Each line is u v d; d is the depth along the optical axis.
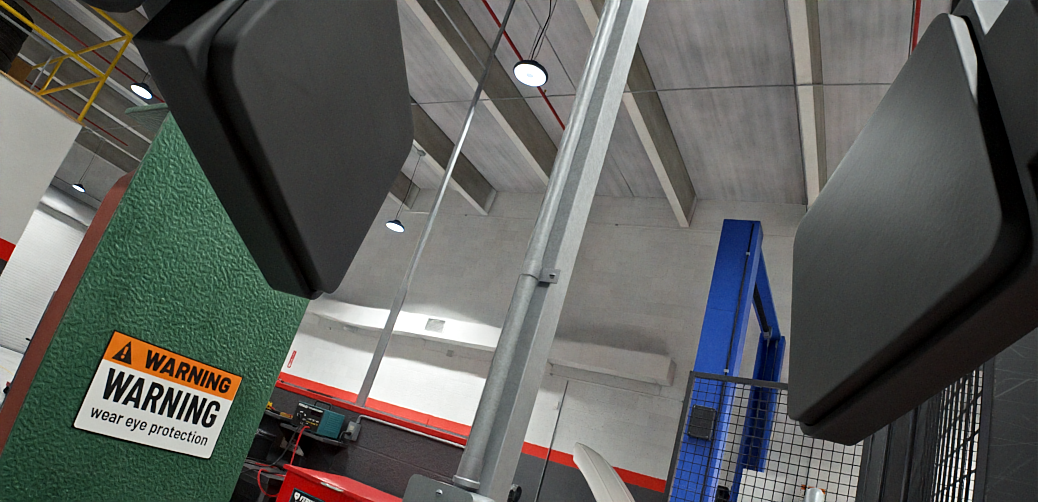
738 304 4.723
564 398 8.970
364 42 0.066
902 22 5.215
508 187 10.982
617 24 0.733
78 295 0.316
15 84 4.762
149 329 0.354
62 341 0.310
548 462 8.661
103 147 15.198
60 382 0.310
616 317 9.156
